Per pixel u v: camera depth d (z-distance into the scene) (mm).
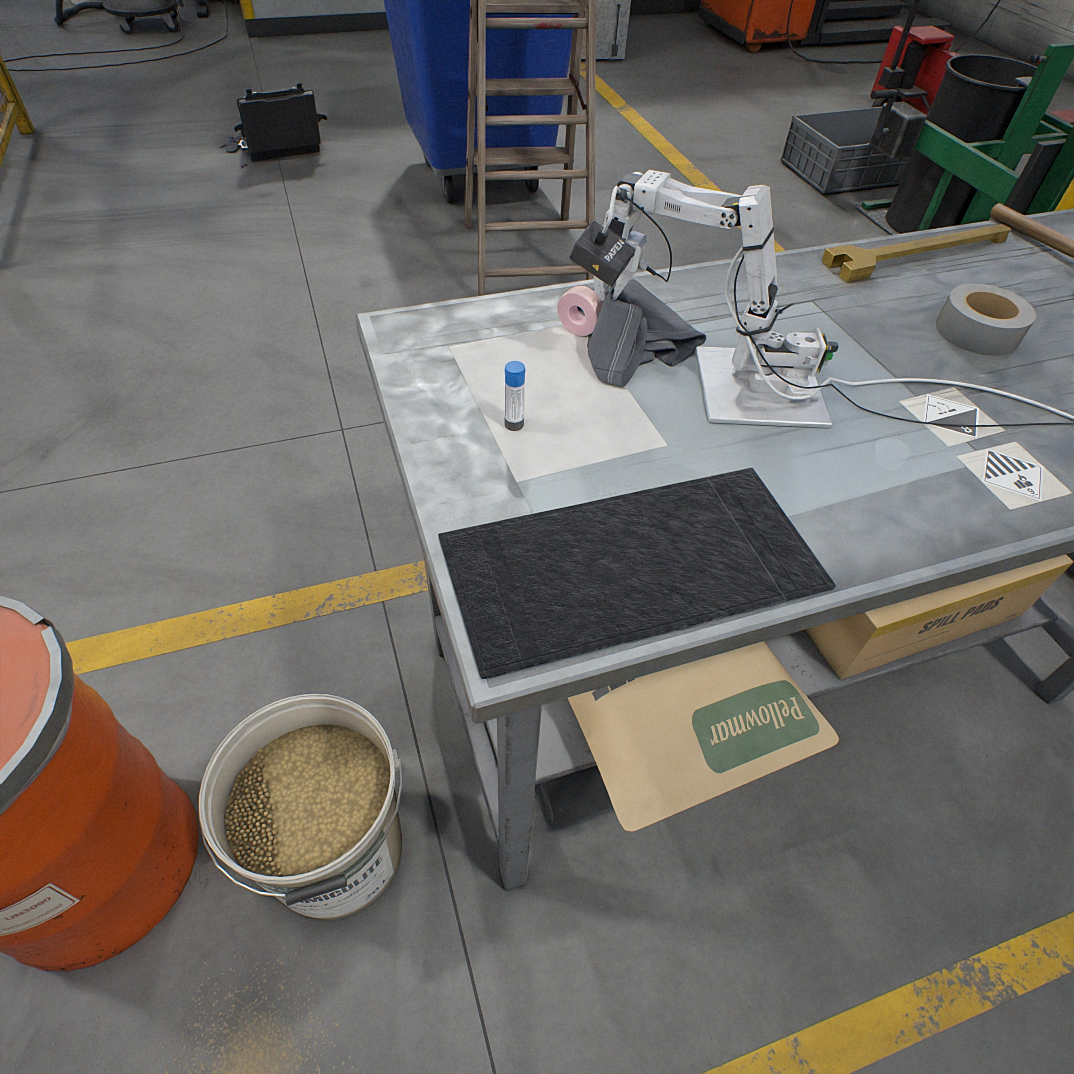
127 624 1787
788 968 1350
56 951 1225
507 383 898
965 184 2981
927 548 845
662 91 4326
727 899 1424
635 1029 1280
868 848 1497
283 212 3189
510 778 990
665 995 1315
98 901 1183
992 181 2632
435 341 1078
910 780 1595
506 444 935
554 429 957
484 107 2346
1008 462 945
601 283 1021
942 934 1397
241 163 3494
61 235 2995
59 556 1916
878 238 1334
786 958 1361
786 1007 1310
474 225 3171
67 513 2014
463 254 3006
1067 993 1339
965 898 1440
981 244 1332
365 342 1071
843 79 4574
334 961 1333
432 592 1554
